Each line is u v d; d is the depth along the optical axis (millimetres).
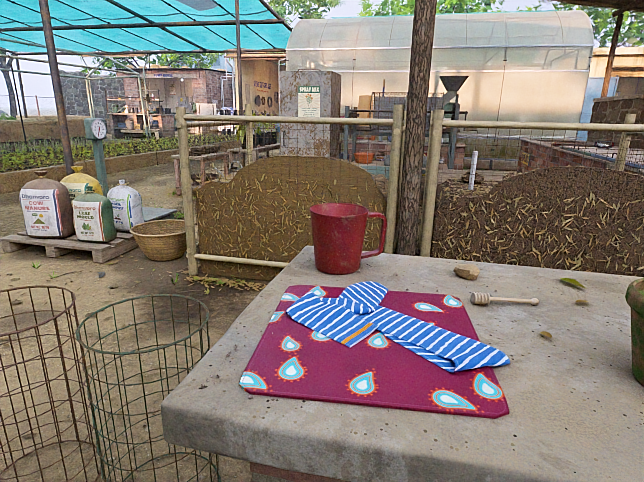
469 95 7229
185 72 15883
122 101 16650
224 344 554
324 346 546
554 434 408
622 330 611
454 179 2577
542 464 373
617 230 1885
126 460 1162
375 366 505
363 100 4690
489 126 1847
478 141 7411
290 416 425
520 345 565
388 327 589
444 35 7225
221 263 2435
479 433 408
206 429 437
